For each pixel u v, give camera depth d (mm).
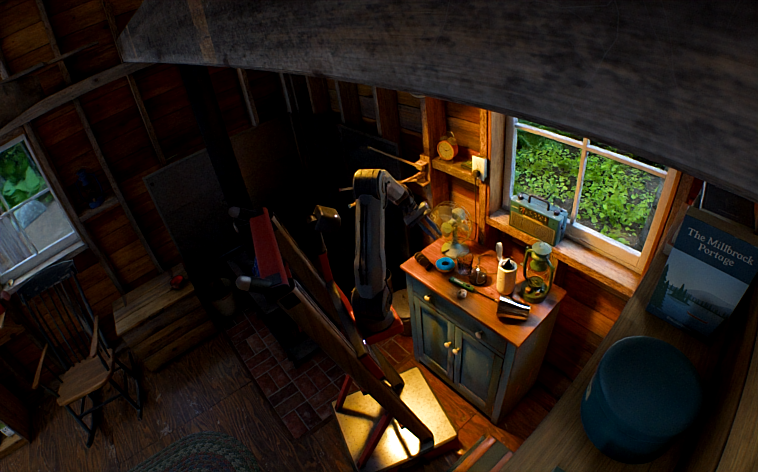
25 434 2050
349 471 1914
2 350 2106
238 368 2588
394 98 2196
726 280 443
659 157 102
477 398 2017
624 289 1375
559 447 449
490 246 2062
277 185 3187
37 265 2181
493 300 1669
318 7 206
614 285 1411
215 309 2978
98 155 2151
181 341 2667
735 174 82
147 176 2422
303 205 3452
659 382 399
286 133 3033
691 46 77
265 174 3068
